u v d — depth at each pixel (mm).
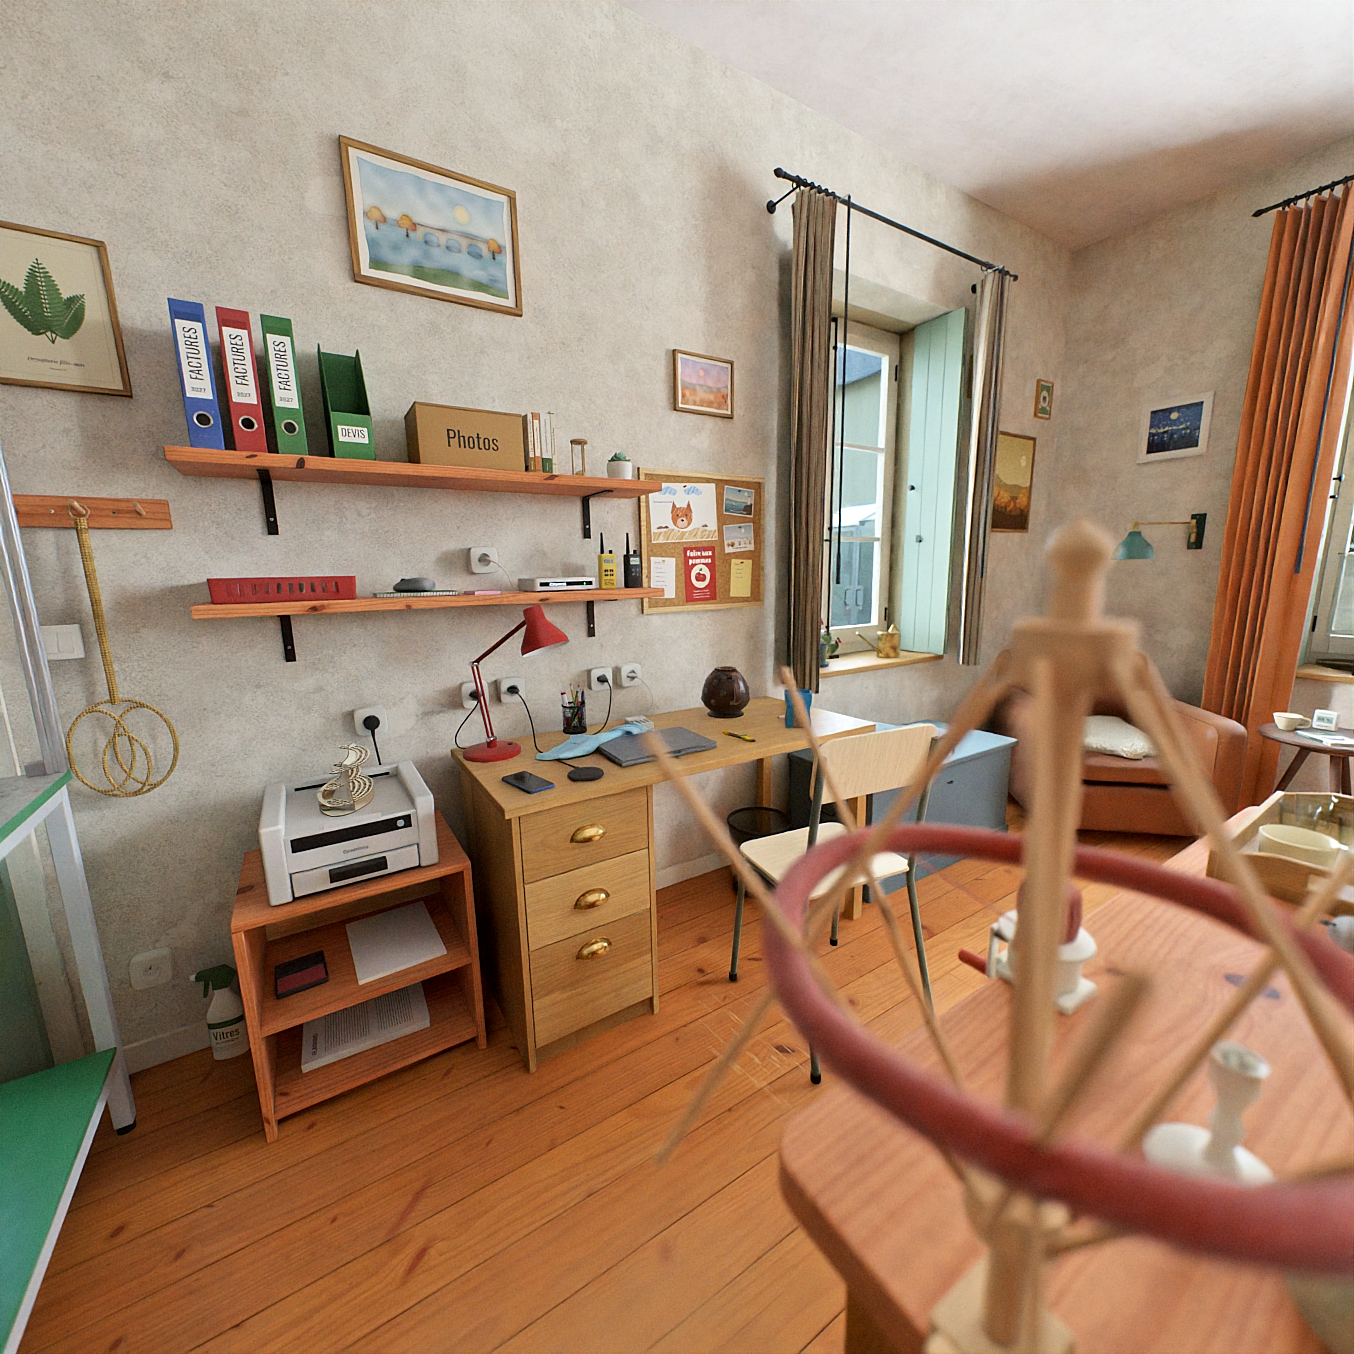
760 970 1901
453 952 1582
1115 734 2835
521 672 1974
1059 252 3283
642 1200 1214
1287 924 309
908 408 3184
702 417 2209
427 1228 1170
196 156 1380
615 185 1912
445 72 1620
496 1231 1162
